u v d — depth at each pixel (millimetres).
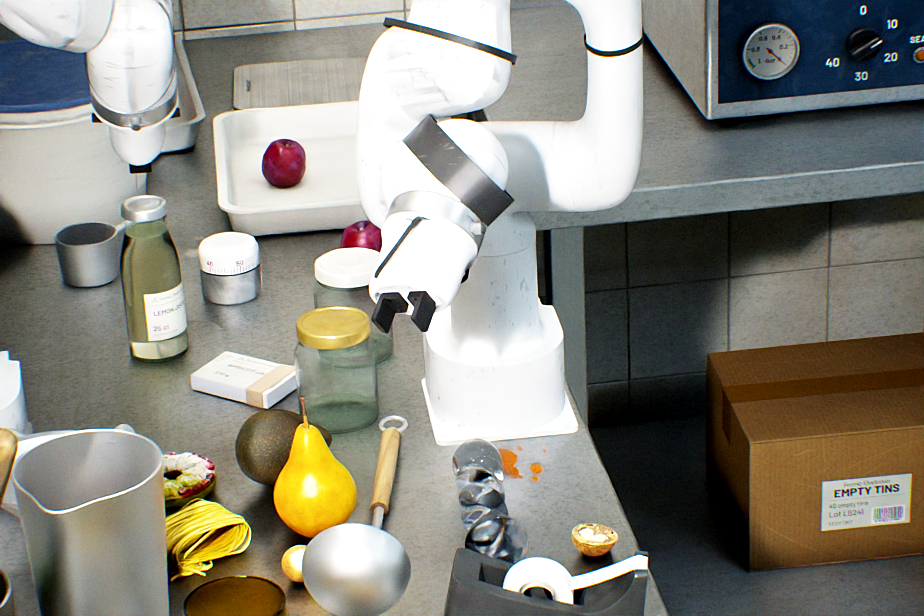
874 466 3125
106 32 2056
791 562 3174
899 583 3132
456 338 2162
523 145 2070
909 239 3553
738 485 3183
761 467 3106
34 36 2020
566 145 2065
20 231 2609
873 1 2779
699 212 2704
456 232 1824
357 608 1842
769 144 2788
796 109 2823
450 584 1834
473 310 2132
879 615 3065
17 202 2591
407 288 1819
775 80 2803
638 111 2050
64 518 1775
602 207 2087
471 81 1869
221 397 2260
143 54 2059
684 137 2820
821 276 3557
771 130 2828
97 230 2538
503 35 1889
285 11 3263
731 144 2793
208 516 1985
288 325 2398
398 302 1826
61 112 2542
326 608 1856
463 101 1882
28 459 1862
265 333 2384
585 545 1950
